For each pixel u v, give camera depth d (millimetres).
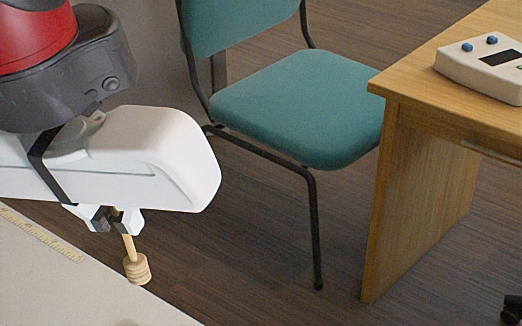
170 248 2239
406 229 2002
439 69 1608
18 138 565
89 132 562
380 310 2041
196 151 545
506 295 1971
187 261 2195
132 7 2325
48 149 556
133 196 571
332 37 3298
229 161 2581
